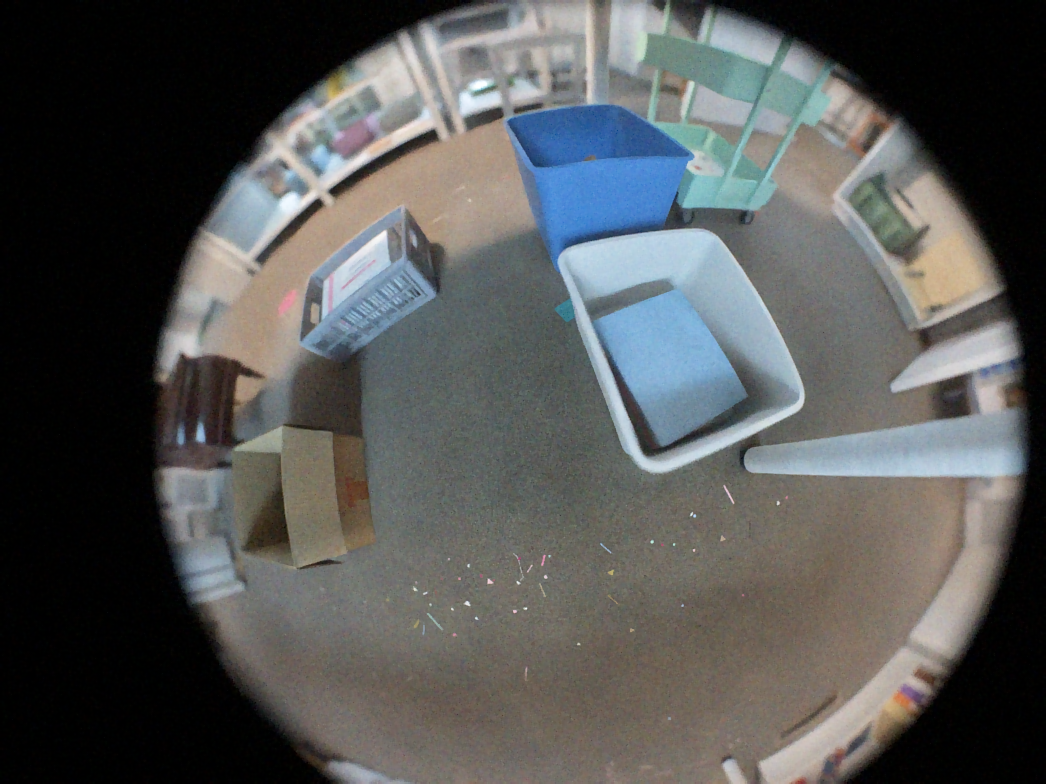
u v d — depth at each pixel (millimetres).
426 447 500
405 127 591
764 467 408
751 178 469
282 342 556
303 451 303
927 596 393
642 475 495
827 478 490
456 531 475
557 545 474
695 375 395
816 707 355
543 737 380
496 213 604
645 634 443
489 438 504
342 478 407
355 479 448
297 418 509
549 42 270
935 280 428
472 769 332
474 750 355
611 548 474
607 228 436
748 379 435
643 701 407
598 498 488
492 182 636
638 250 383
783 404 348
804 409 516
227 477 465
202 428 241
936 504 461
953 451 82
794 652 414
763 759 322
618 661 431
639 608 453
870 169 376
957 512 445
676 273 472
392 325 547
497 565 466
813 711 355
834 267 601
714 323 475
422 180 666
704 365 398
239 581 361
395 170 707
